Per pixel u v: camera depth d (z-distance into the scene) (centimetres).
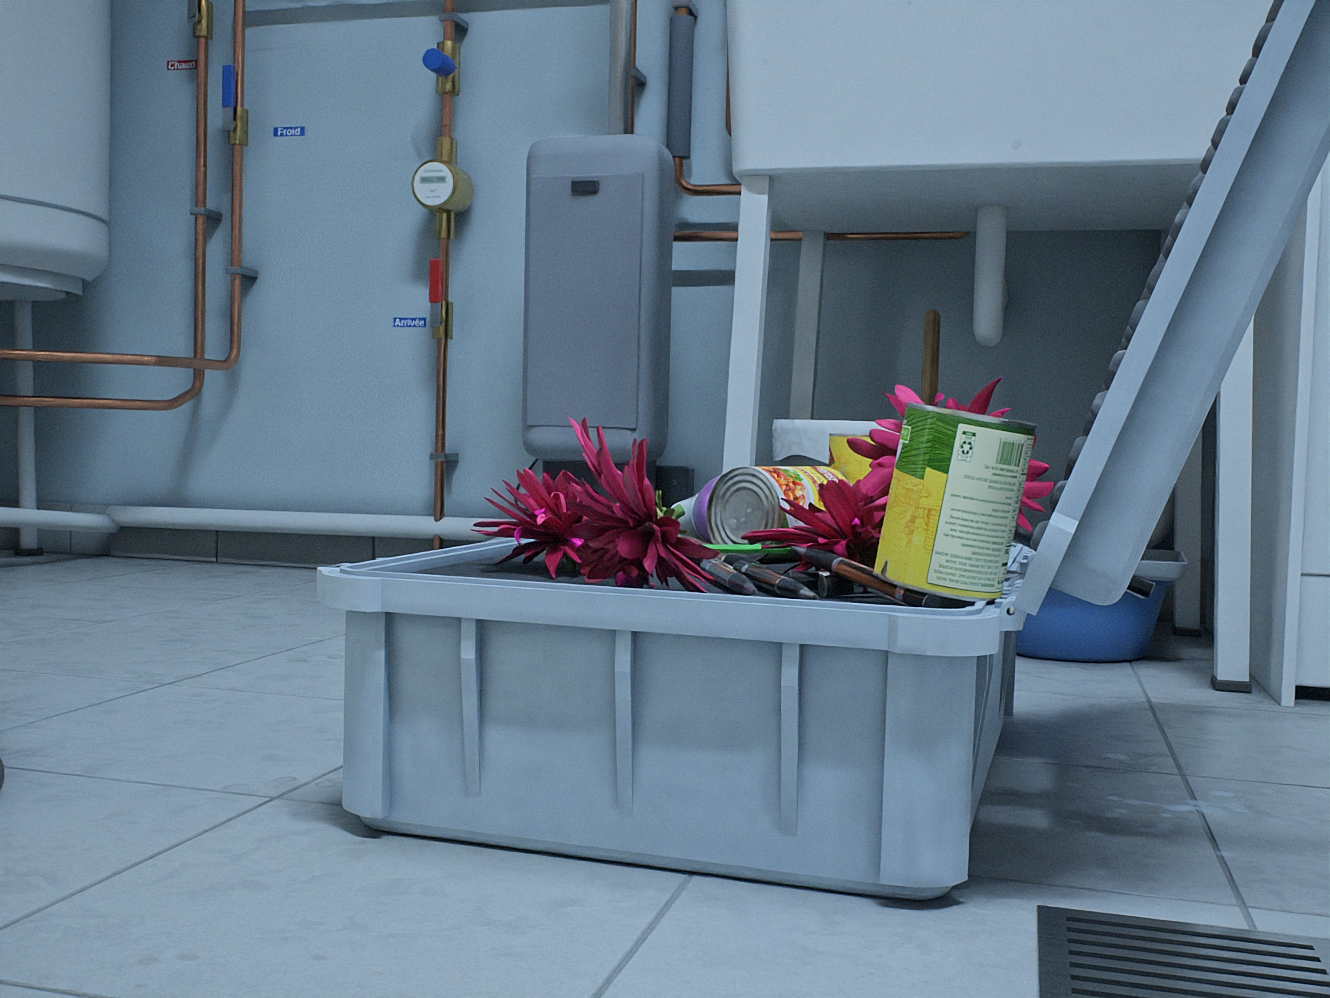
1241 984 62.6
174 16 231.7
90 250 209.8
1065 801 94.2
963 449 73.1
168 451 235.6
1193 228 65.1
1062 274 195.0
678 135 202.5
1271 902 74.5
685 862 76.0
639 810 76.6
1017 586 79.2
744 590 79.3
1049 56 138.3
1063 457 196.0
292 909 69.1
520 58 215.4
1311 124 64.6
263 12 227.2
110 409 238.4
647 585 85.7
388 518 219.3
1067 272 194.8
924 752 70.7
